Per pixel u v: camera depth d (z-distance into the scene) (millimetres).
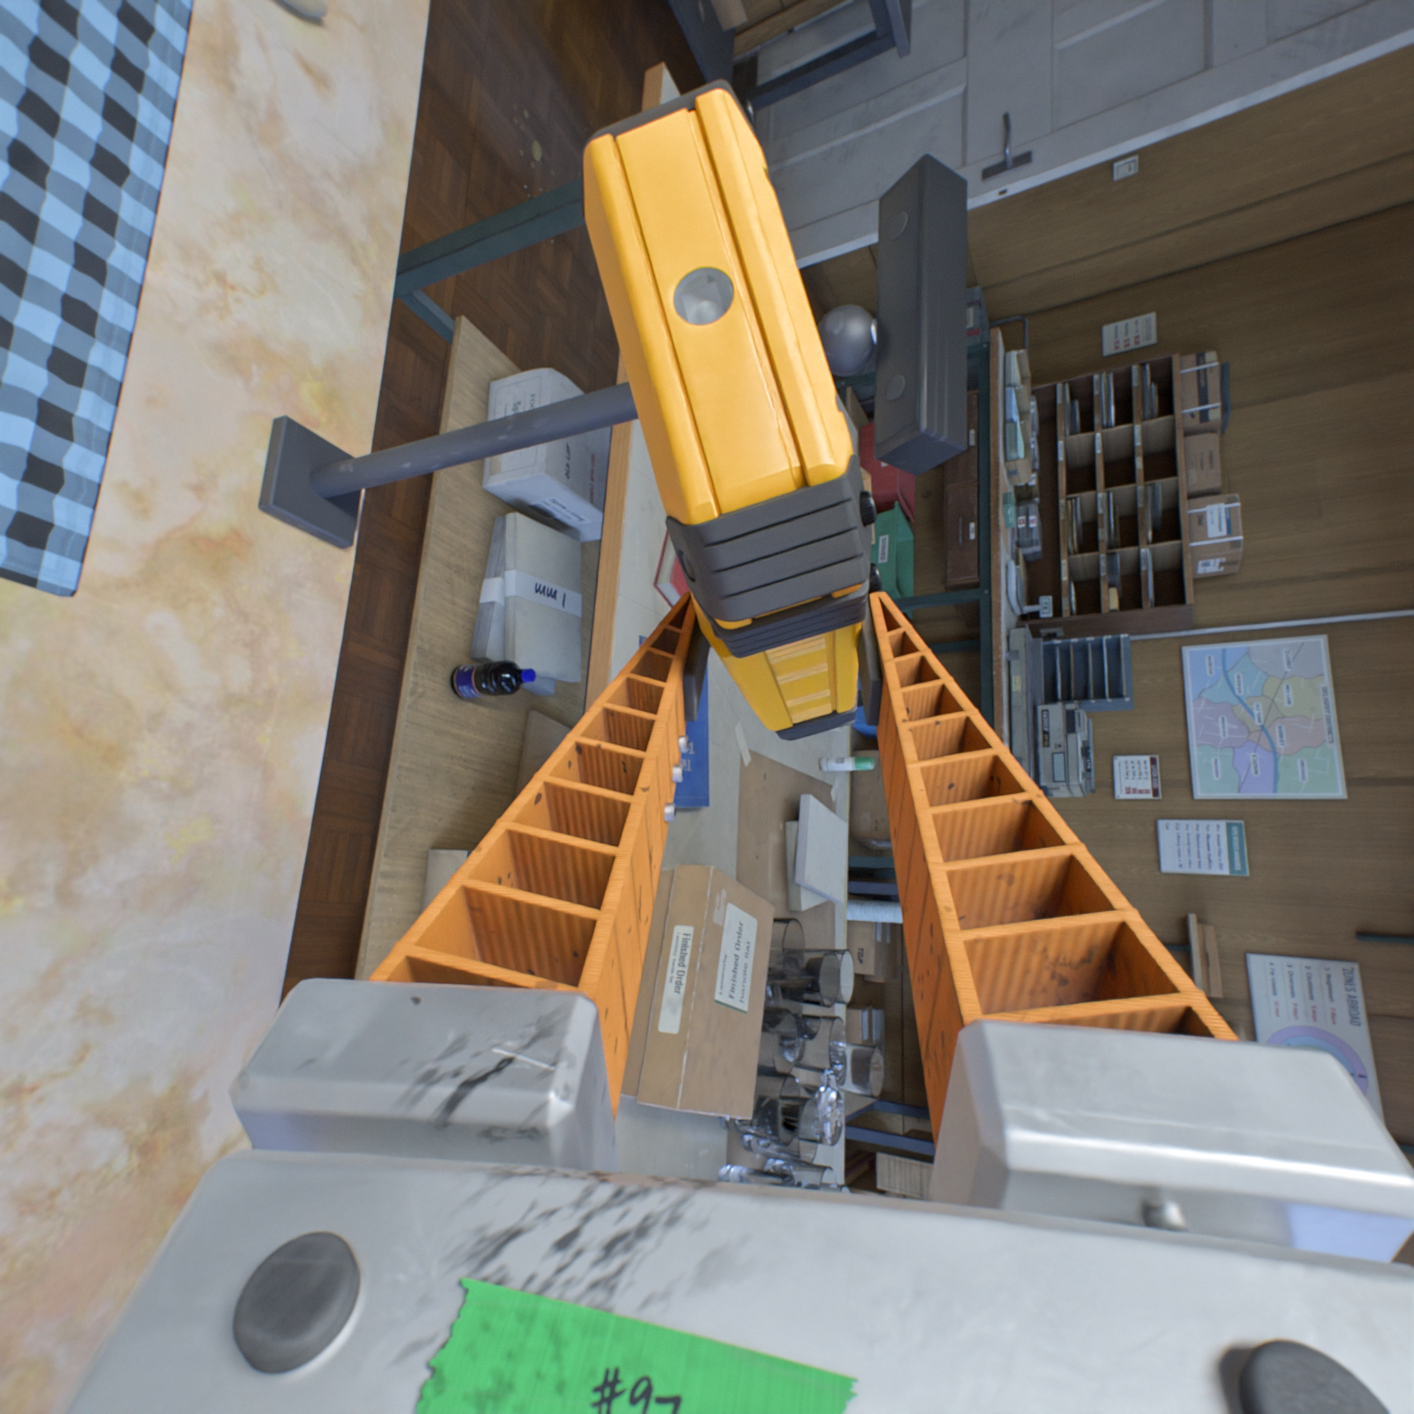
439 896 85
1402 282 3530
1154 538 3691
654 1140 987
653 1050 879
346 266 569
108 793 422
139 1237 430
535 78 2185
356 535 562
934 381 331
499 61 2060
